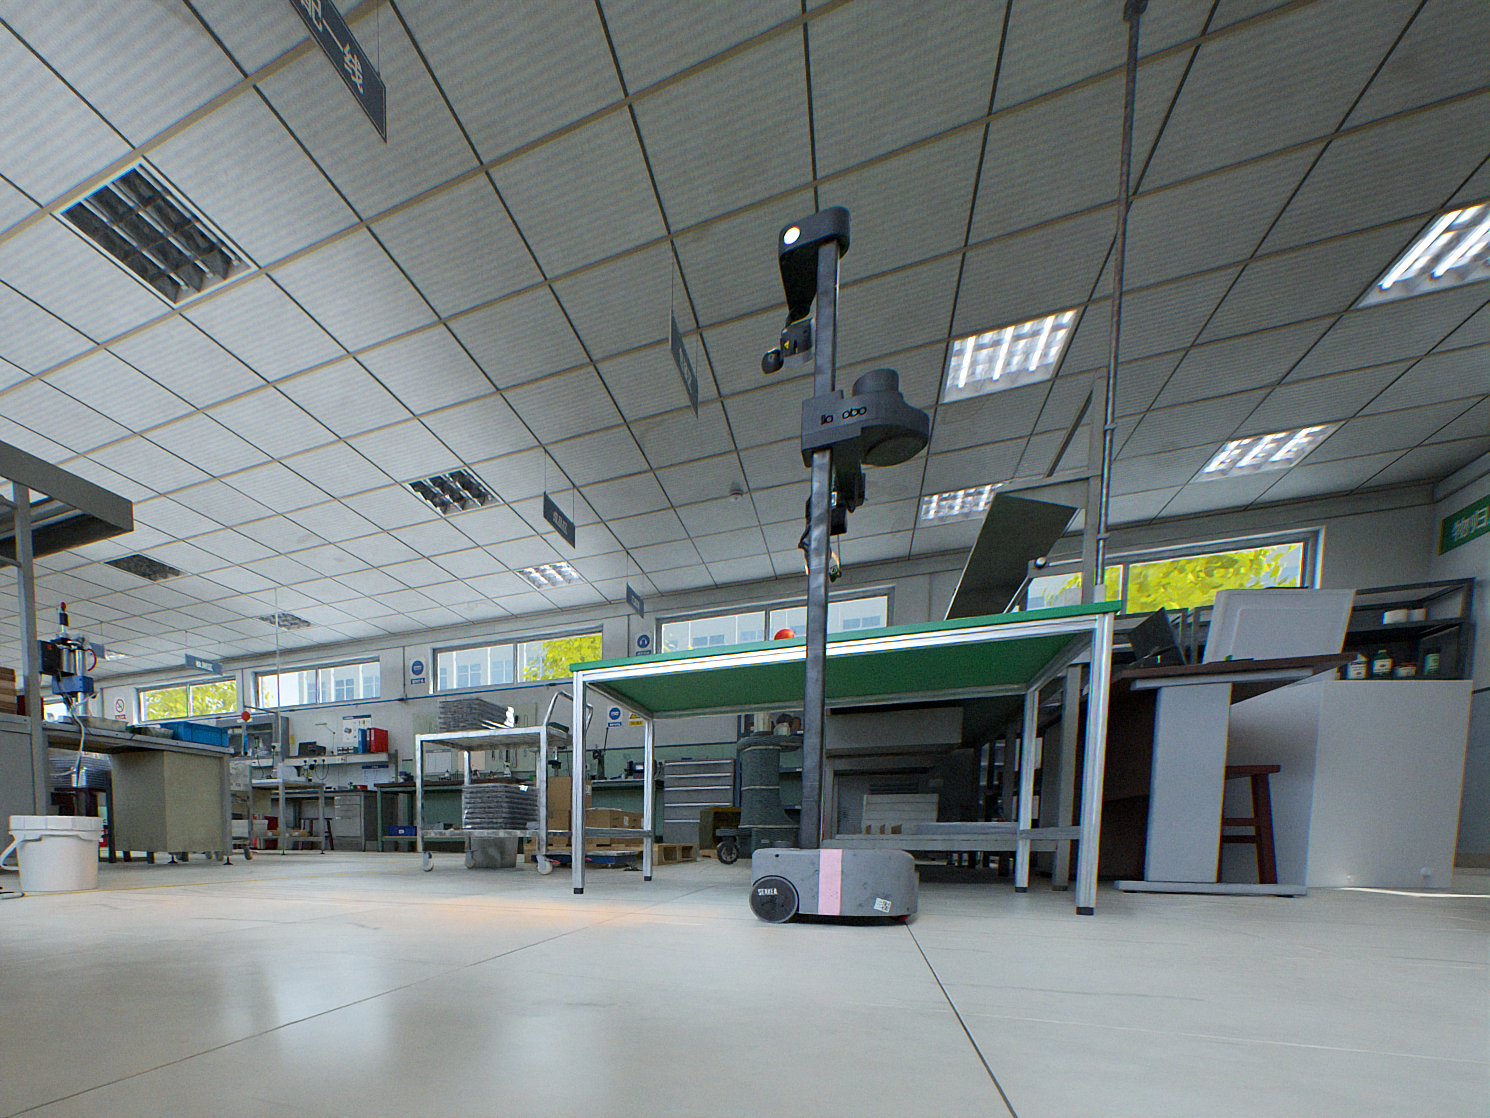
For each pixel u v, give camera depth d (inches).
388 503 209.96
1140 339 140.08
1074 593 89.42
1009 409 162.98
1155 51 89.04
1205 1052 22.59
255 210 112.01
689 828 273.34
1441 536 193.57
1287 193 108.46
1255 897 84.03
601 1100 18.26
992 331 138.07
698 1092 18.87
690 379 132.03
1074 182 106.75
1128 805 112.80
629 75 92.00
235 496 206.21
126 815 161.75
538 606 303.05
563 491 202.23
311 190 108.53
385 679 353.01
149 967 36.57
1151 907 71.16
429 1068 20.74
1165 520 219.42
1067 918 60.88
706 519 219.77
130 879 111.26
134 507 213.35
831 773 140.35
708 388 155.96
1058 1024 25.96
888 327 137.00
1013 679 86.88
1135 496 204.32
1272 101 94.90
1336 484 196.86
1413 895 88.11
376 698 360.55
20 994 30.24
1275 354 144.29
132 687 435.43
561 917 60.23
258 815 358.44
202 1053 22.26
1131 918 61.04
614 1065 21.08
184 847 160.44
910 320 135.16
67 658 148.46
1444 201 109.71
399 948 43.15
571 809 185.15
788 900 55.69
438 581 274.16
